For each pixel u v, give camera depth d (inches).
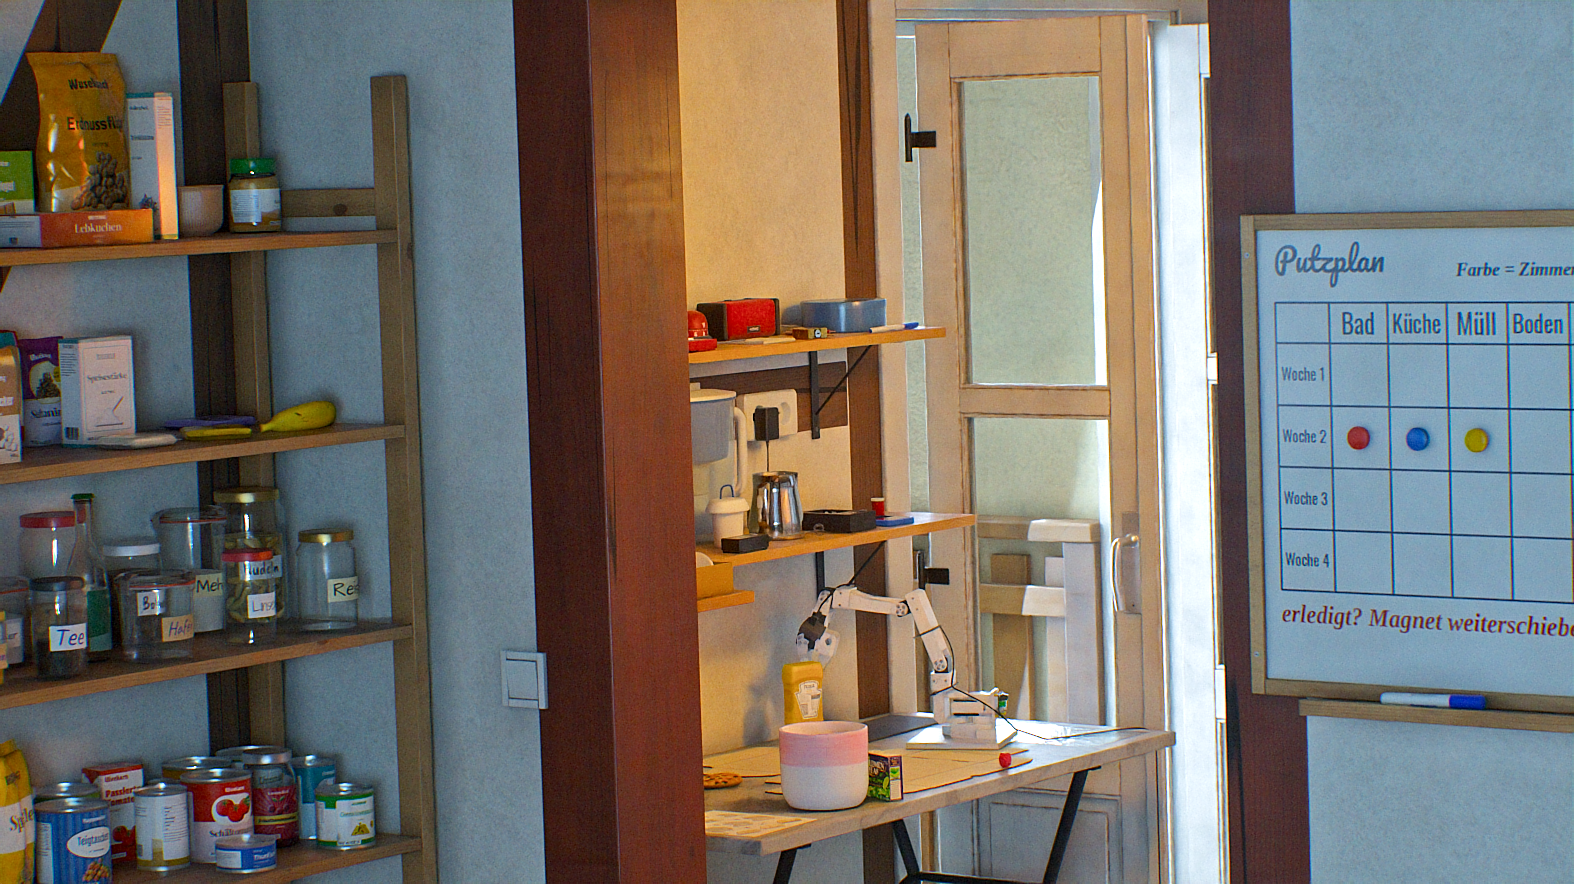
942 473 293.82
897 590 292.89
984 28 288.59
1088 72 283.87
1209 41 201.08
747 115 278.38
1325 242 197.63
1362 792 199.40
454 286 231.89
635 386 228.30
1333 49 197.05
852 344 273.75
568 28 225.30
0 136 224.19
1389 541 196.86
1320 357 198.30
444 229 232.00
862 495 289.92
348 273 236.68
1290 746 201.54
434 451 233.82
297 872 225.01
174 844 225.02
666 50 229.95
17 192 220.35
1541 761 193.48
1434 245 194.13
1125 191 282.69
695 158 273.86
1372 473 197.11
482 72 229.36
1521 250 191.44
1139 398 282.72
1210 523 321.10
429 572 234.80
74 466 211.07
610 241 226.28
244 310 238.20
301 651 224.93
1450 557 194.96
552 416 228.25
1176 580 326.12
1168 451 325.59
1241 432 201.77
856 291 288.86
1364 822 199.47
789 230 282.47
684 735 232.47
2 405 211.53
